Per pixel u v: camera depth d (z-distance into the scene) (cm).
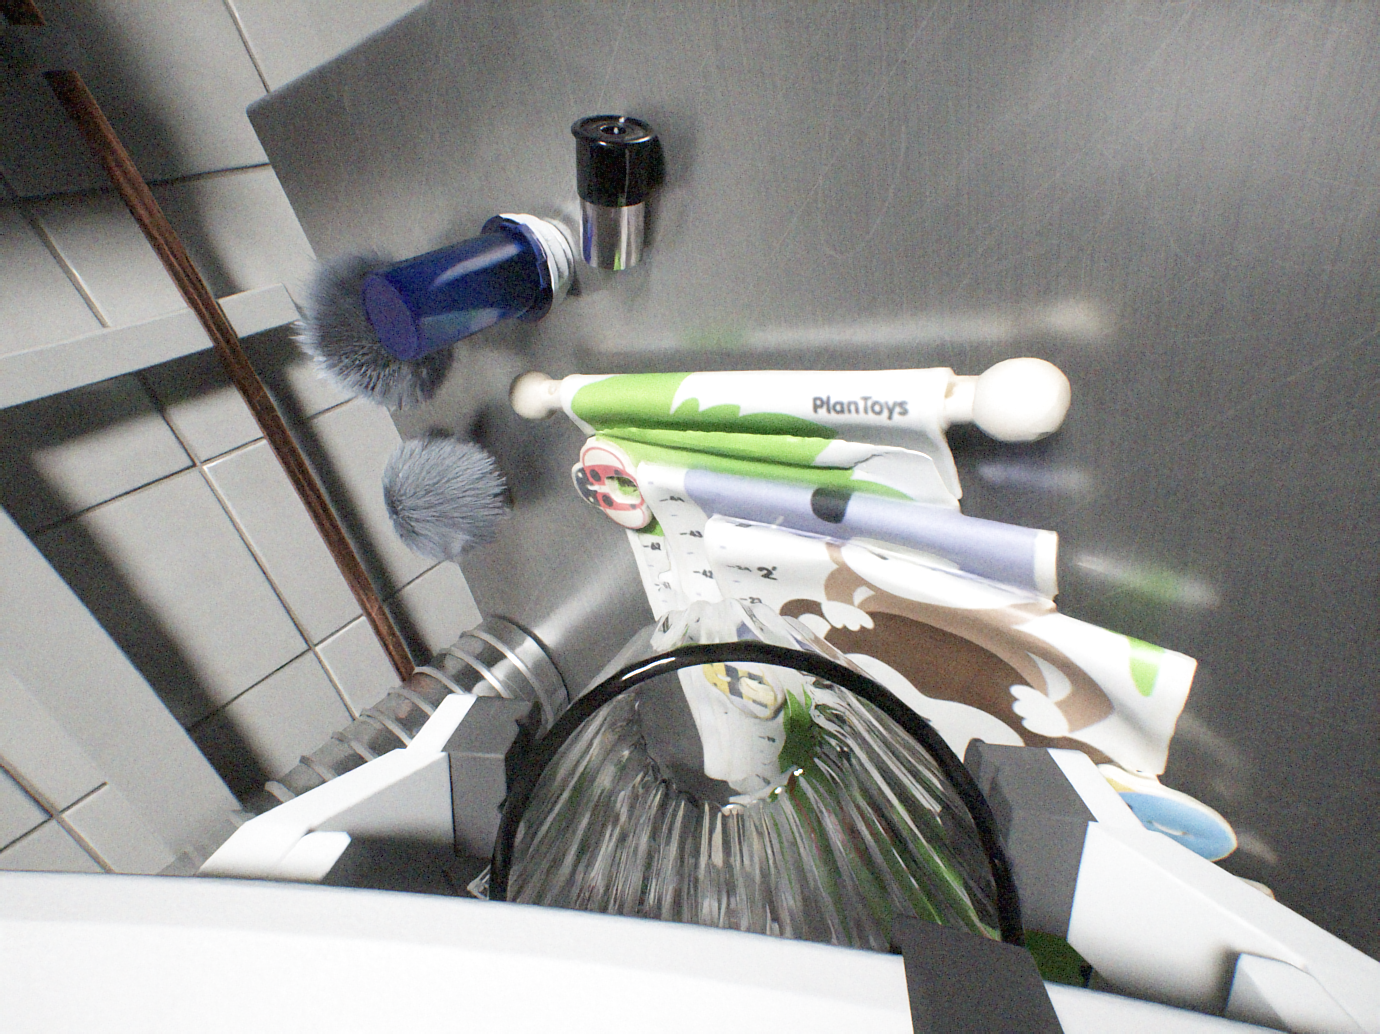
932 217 21.0
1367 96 15.5
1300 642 21.1
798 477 26.9
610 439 32.1
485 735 10.3
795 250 24.1
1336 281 17.0
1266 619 21.3
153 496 44.2
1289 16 15.6
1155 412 20.2
